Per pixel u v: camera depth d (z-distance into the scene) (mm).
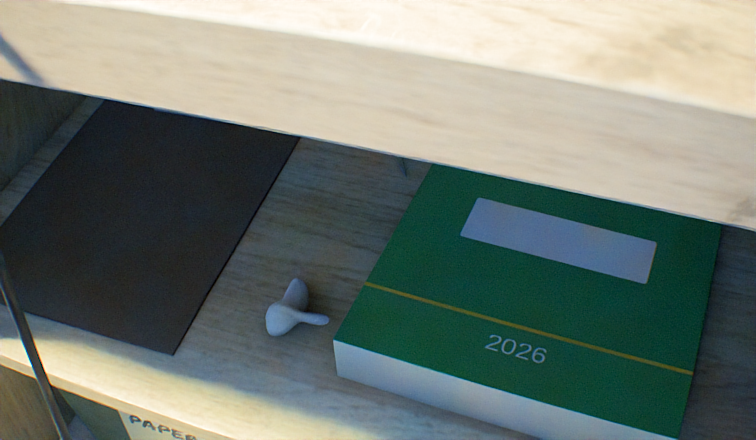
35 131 873
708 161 249
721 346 666
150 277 743
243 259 759
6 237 785
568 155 267
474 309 650
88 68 315
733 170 248
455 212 725
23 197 825
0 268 406
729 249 741
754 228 259
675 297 647
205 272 745
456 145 280
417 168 835
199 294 727
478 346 625
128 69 309
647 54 254
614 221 709
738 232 755
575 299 652
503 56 255
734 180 250
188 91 305
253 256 761
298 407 647
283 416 641
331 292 728
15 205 822
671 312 637
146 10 288
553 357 614
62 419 504
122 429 910
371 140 291
